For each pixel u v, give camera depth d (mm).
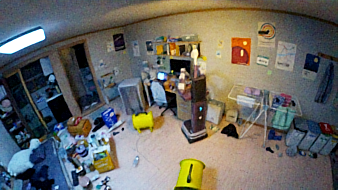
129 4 1131
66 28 1345
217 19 2038
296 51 1335
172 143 2325
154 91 2848
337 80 856
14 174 830
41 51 2113
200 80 1750
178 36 2639
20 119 1681
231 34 2003
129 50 4120
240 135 2160
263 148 1782
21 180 989
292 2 695
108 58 3710
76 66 4245
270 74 1802
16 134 1686
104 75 3630
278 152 1588
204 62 2611
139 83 3118
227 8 1804
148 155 2119
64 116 3195
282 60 1565
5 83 1370
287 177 1121
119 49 3936
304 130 1278
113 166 1884
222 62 2352
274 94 1864
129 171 1826
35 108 2192
